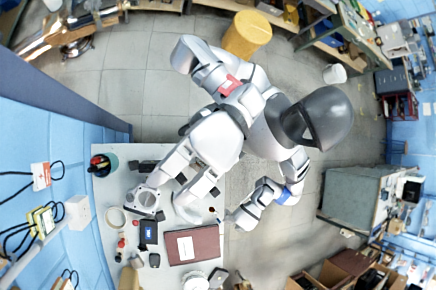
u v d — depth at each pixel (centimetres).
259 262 182.5
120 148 53.6
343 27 112.0
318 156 200.4
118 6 90.5
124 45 122.4
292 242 197.1
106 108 123.3
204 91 149.7
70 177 35.9
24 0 52.1
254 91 26.3
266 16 142.7
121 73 124.7
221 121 24.6
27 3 63.6
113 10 89.9
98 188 51.5
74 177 38.3
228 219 55.0
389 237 253.2
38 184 16.9
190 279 58.0
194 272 63.3
